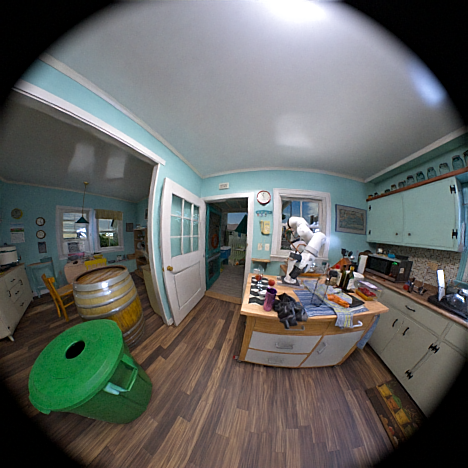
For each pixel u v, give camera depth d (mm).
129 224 2437
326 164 821
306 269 402
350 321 262
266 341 510
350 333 290
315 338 391
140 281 1956
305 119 392
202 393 322
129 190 1692
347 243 967
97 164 594
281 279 857
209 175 1576
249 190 1407
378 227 584
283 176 1210
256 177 1345
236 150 977
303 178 1111
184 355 653
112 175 972
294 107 326
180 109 402
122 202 2087
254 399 277
